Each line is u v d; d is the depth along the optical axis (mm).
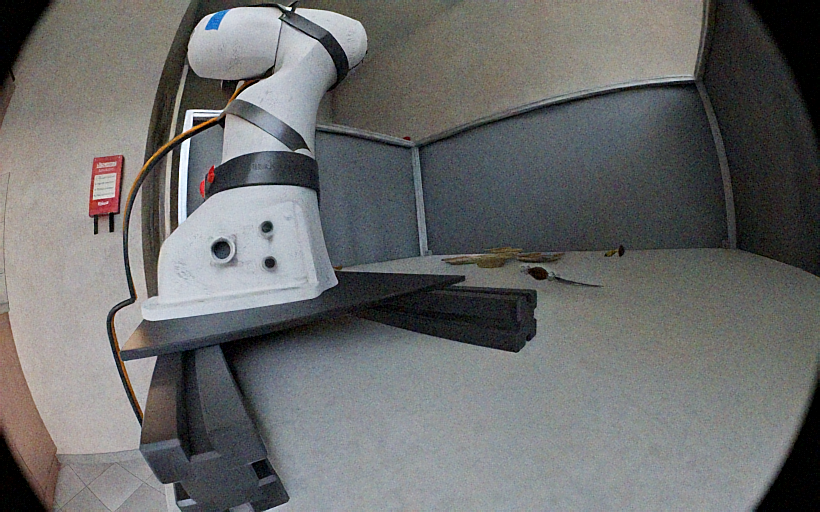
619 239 784
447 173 1327
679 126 519
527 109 950
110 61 530
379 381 163
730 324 101
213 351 114
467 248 1300
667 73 845
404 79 2476
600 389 110
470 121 1142
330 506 65
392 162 1352
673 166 578
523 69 1618
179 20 762
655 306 202
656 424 67
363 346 228
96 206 640
